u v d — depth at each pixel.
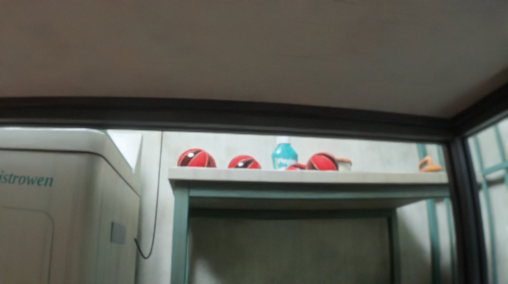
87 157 0.553
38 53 0.380
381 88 0.421
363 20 0.293
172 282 0.572
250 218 0.986
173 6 0.302
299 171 0.623
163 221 1.047
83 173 0.543
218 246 1.016
